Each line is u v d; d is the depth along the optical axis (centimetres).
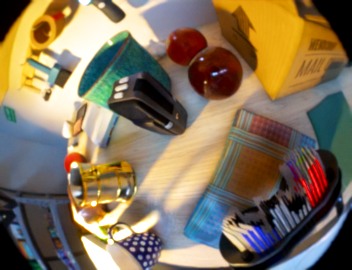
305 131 11.4
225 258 5.5
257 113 16.4
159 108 13.4
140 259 11.0
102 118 31.1
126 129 28.6
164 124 15.5
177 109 17.6
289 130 12.2
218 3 11.8
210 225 14.6
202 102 21.2
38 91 25.1
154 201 21.2
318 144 9.3
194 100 22.0
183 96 23.3
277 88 12.0
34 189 58.2
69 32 17.1
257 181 13.6
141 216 21.8
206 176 18.3
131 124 28.1
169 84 23.9
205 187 17.9
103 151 31.5
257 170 14.0
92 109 36.1
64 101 45.2
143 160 24.4
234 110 18.3
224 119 18.9
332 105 6.9
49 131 66.5
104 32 23.3
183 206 18.7
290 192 7.1
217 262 12.5
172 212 19.3
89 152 35.7
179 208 18.9
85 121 37.2
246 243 5.2
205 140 19.7
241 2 6.8
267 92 15.6
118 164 17.0
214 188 15.8
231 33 16.7
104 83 13.7
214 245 12.8
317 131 9.6
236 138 16.1
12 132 38.8
